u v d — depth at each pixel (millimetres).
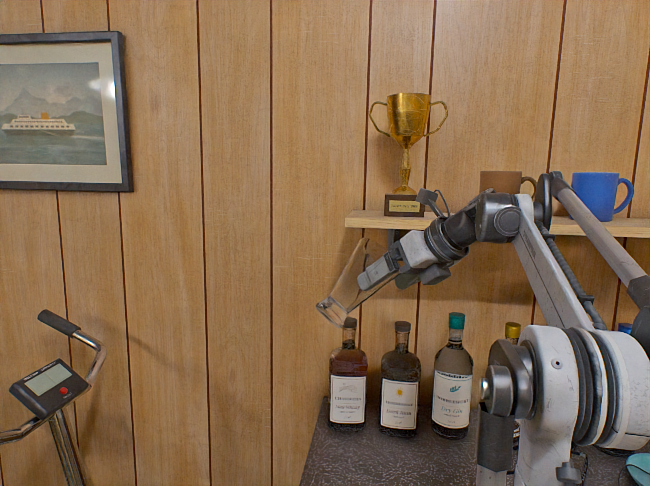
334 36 954
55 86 1052
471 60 923
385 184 990
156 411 1174
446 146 958
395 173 983
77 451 871
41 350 1195
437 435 922
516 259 976
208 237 1072
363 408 919
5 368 1222
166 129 1043
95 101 1045
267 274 1066
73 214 1114
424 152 967
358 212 939
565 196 414
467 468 819
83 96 1047
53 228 1129
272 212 1039
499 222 447
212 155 1037
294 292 1064
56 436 847
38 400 798
